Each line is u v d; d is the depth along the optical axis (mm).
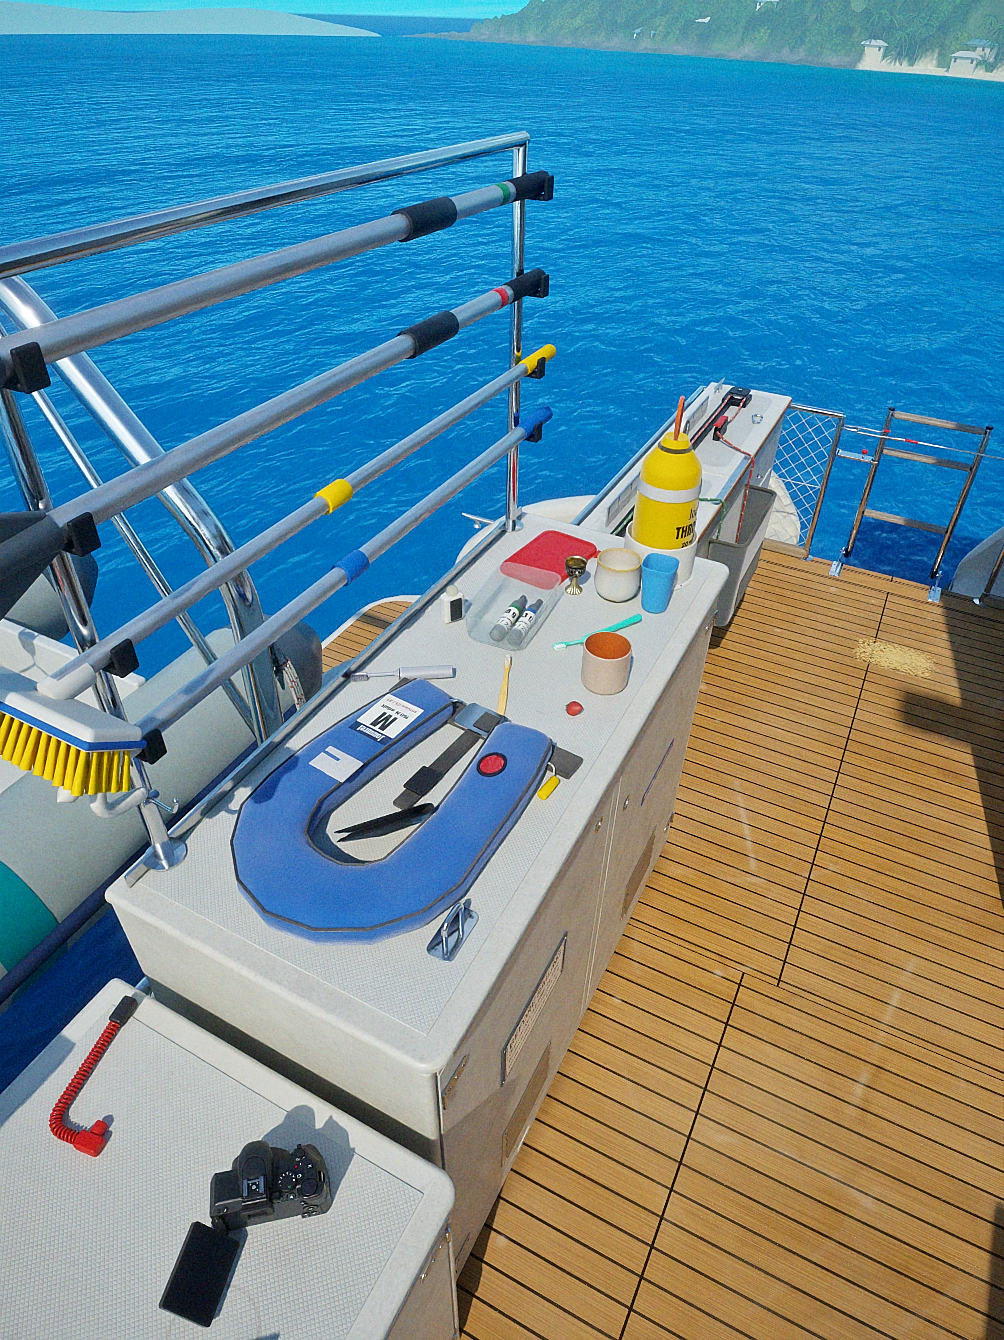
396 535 1339
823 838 2331
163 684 2326
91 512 806
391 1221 924
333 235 1008
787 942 2069
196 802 2222
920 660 2977
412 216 1116
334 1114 1017
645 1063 1827
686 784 2488
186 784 2206
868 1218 1586
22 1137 984
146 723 974
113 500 825
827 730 2681
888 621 3164
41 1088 1031
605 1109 1748
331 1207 934
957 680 2890
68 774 779
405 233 1117
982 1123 1726
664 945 2060
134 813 2081
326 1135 997
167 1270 882
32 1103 1016
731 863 2260
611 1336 1438
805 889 2201
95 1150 962
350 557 1260
